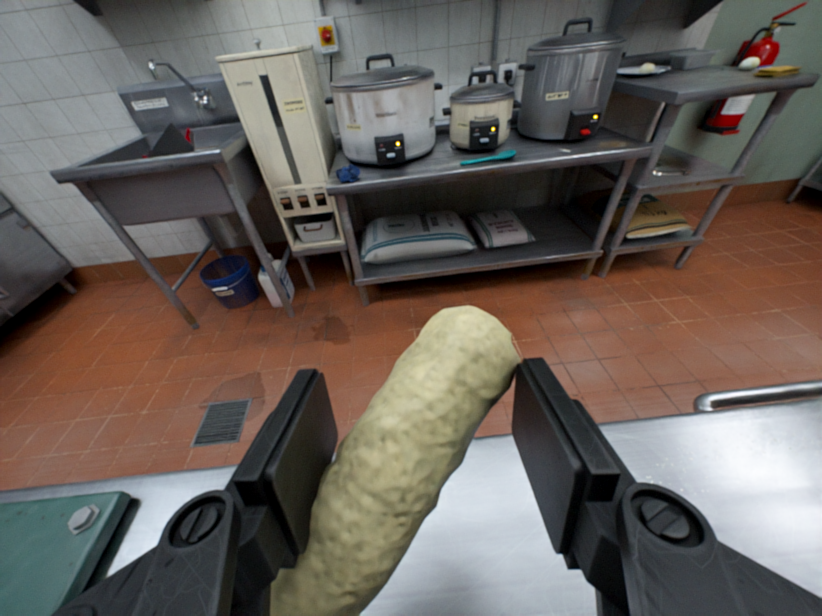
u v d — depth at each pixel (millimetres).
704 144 1867
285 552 70
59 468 1204
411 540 83
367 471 80
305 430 80
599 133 1421
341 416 1250
